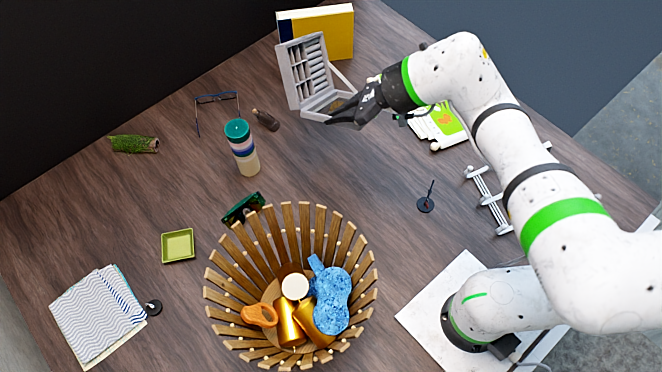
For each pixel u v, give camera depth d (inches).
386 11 67.17
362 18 66.55
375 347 44.39
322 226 41.41
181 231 50.02
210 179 53.94
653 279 20.79
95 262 49.21
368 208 51.67
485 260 48.41
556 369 73.17
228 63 62.82
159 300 47.06
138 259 49.28
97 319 45.27
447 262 48.40
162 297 47.21
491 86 32.59
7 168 50.91
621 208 50.97
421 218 50.93
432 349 43.72
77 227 51.28
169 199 52.76
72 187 53.82
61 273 48.67
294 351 42.33
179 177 54.16
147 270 48.66
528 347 44.04
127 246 50.04
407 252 49.04
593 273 21.27
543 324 36.55
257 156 52.68
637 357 73.68
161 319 46.11
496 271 37.98
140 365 43.99
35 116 49.07
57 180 54.34
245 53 63.66
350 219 51.06
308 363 34.01
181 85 60.55
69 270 48.82
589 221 23.16
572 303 21.60
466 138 55.27
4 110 46.22
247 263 42.40
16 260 49.49
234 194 52.90
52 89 48.35
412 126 56.61
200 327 45.66
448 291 46.41
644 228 49.86
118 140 55.28
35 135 50.60
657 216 320.65
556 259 22.88
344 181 53.42
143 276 48.34
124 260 49.26
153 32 52.20
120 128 57.86
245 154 50.00
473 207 51.44
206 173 54.35
